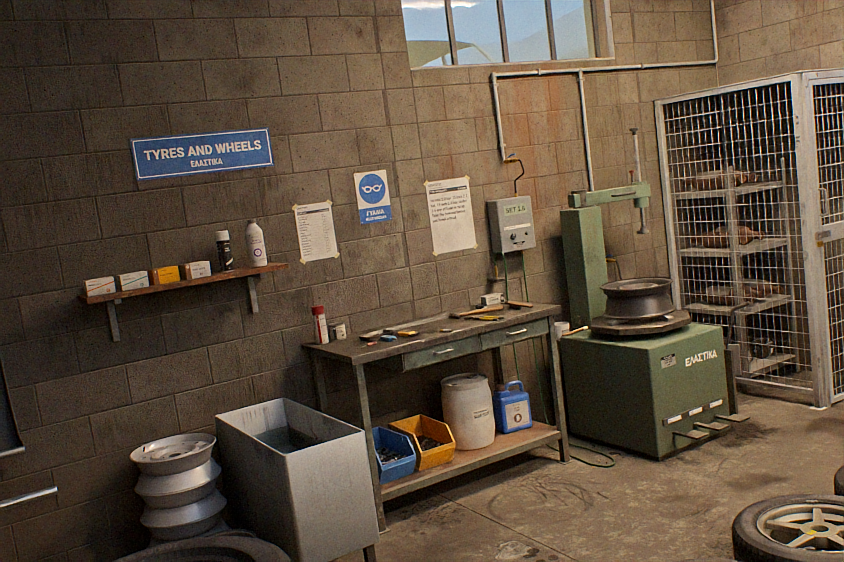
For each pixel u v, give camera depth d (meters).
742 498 3.930
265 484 3.610
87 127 3.827
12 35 3.651
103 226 3.881
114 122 3.888
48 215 3.756
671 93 5.807
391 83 4.646
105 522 3.939
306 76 4.379
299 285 4.406
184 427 4.117
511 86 5.081
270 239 4.312
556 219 5.310
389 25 4.625
